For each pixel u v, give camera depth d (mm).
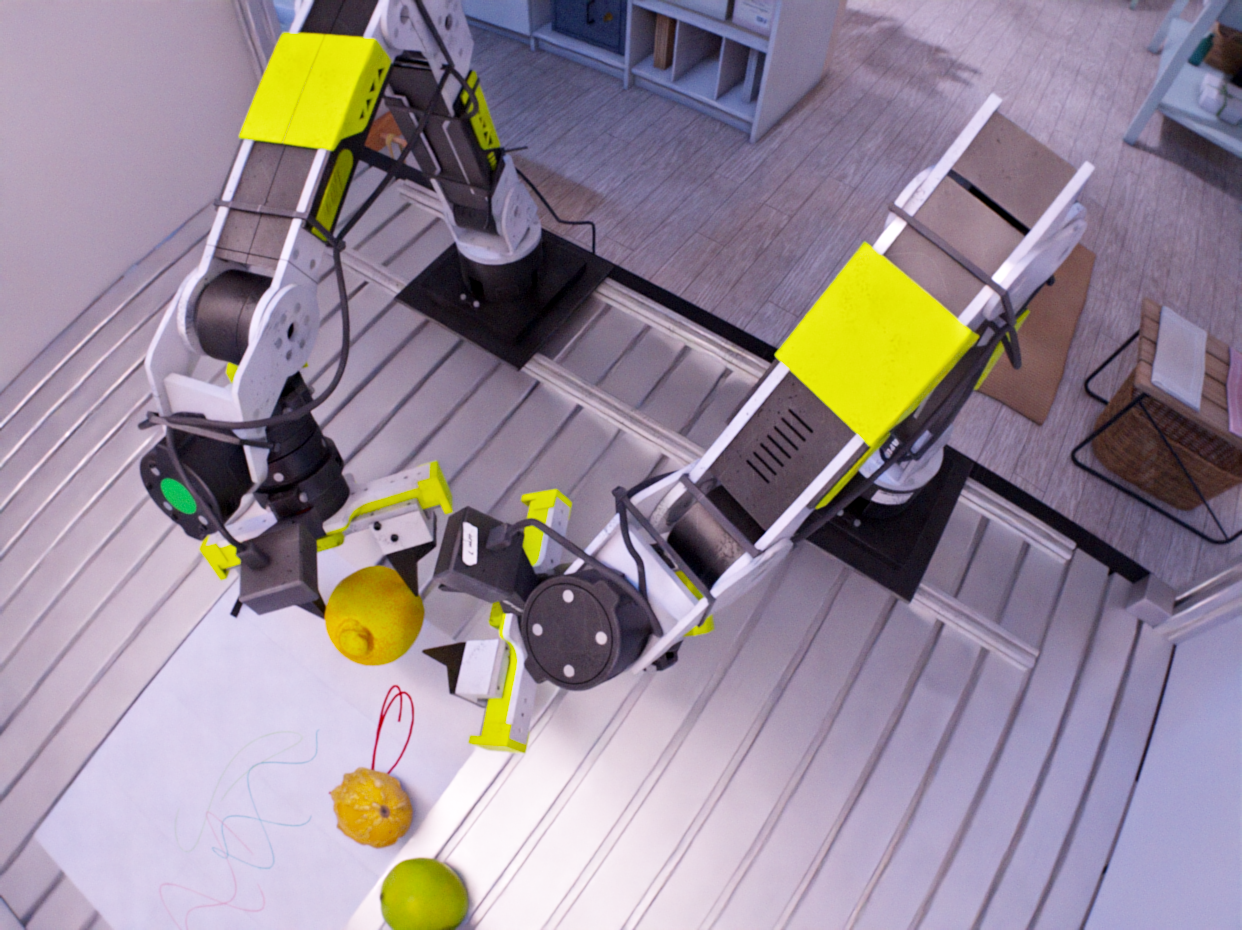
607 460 758
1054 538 703
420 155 597
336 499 479
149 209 869
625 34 2453
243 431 383
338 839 574
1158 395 1471
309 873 559
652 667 433
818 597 690
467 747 618
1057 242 308
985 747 618
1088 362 2004
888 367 339
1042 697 639
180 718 617
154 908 531
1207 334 1568
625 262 2129
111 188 799
